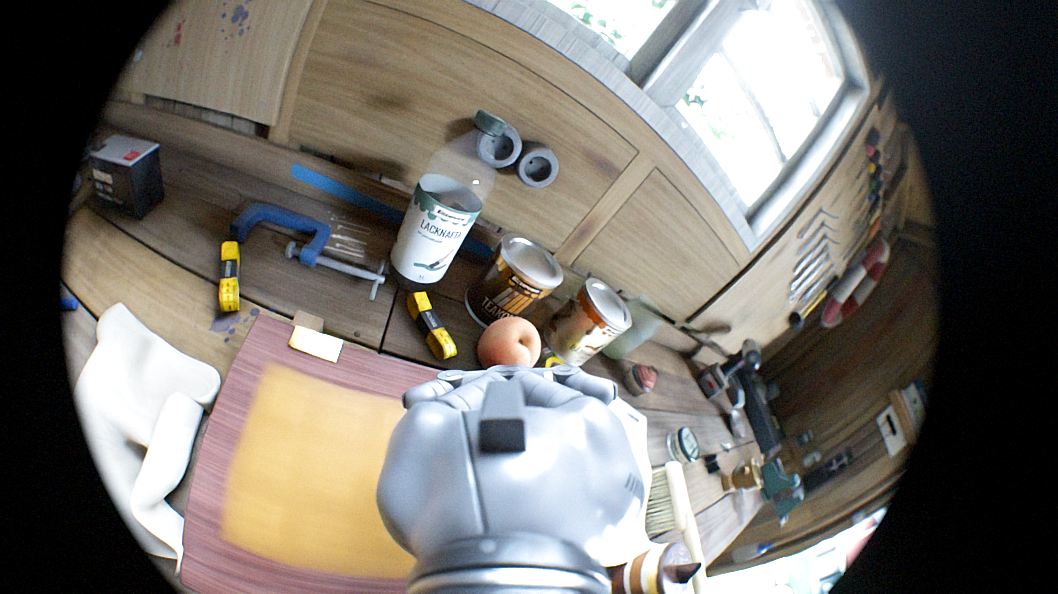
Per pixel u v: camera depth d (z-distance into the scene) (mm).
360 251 374
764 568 1080
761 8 148
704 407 636
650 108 327
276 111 278
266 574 73
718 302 630
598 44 301
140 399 85
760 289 604
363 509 151
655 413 489
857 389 581
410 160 382
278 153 317
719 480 444
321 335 227
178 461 86
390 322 327
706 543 294
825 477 520
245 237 265
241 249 254
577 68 294
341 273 330
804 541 434
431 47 267
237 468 113
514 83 311
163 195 188
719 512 367
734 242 504
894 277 454
